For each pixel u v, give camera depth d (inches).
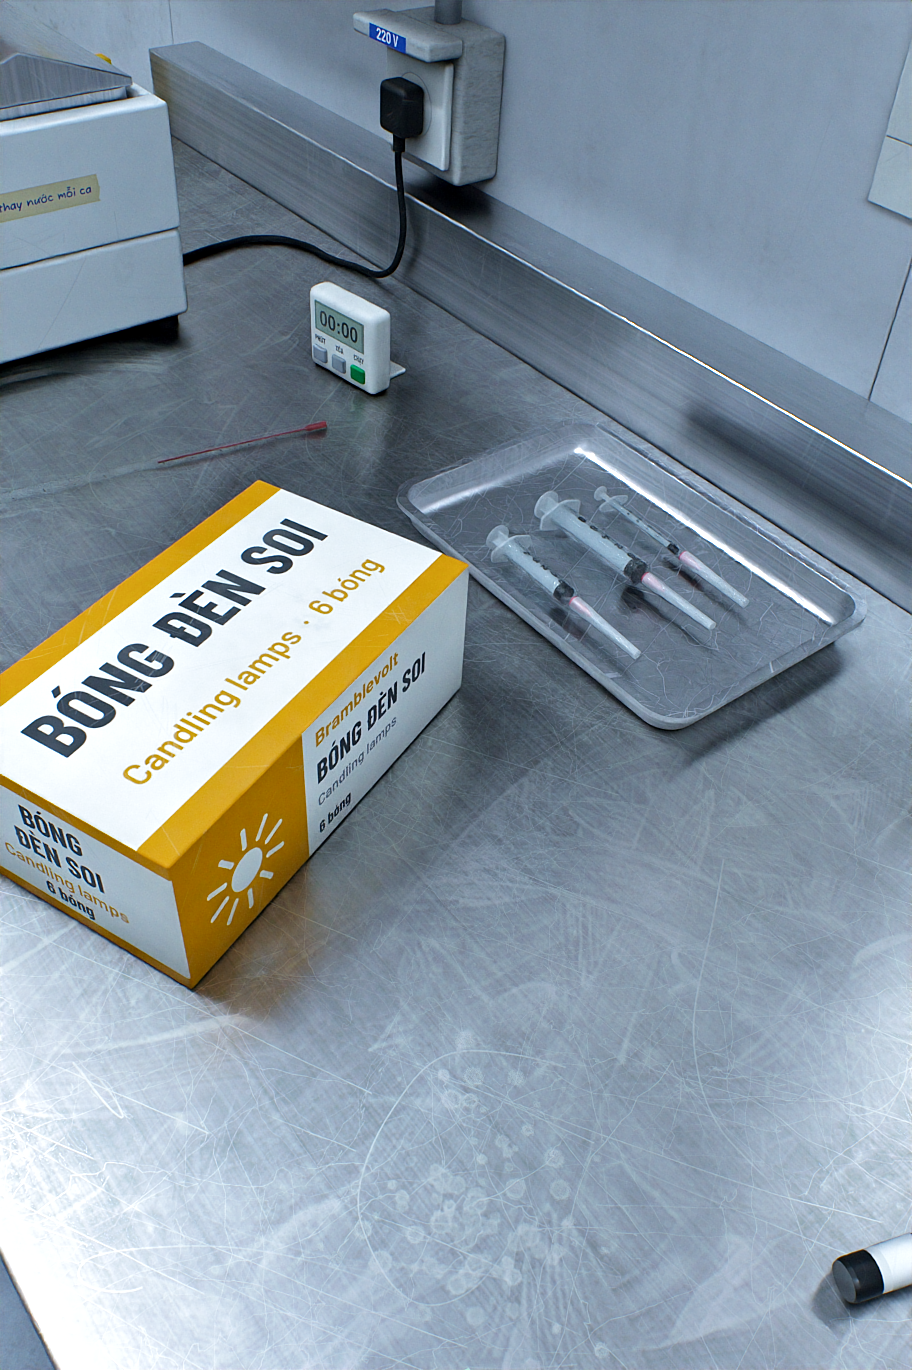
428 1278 17.86
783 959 22.31
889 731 26.89
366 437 34.77
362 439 34.68
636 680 27.66
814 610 29.71
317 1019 20.95
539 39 35.93
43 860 21.30
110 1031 20.59
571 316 35.96
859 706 27.44
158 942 20.73
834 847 24.35
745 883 23.57
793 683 27.91
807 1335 17.49
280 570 24.38
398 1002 21.28
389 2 40.82
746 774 25.72
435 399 36.52
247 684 21.90
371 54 42.77
